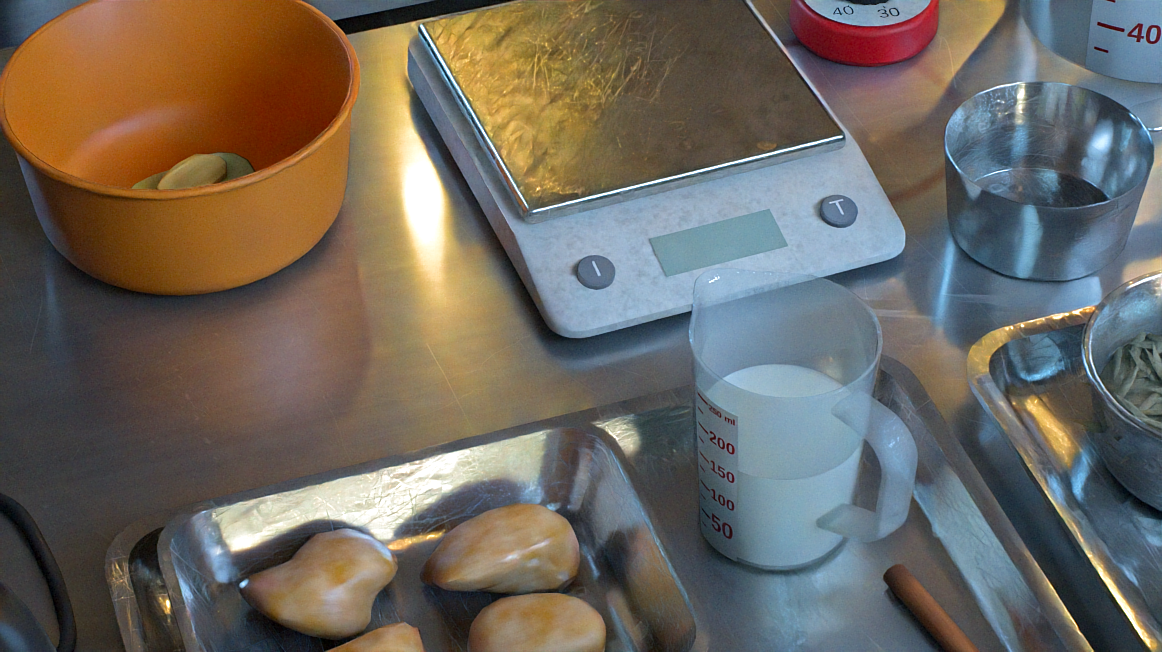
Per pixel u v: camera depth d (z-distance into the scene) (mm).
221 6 1232
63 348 1151
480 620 995
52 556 1051
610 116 1216
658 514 1071
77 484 1088
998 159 1232
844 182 1198
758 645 1019
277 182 1133
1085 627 1027
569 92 1230
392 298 1174
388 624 1024
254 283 1182
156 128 1258
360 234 1207
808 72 1298
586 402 1123
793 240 1176
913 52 1301
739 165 1193
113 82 1241
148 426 1114
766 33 1264
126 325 1162
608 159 1192
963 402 1122
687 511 1073
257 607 1006
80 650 1021
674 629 992
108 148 1247
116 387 1132
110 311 1169
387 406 1122
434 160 1248
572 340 1152
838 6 1299
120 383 1134
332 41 1201
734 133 1206
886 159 1246
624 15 1276
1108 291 1175
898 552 1055
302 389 1130
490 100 1226
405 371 1138
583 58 1250
